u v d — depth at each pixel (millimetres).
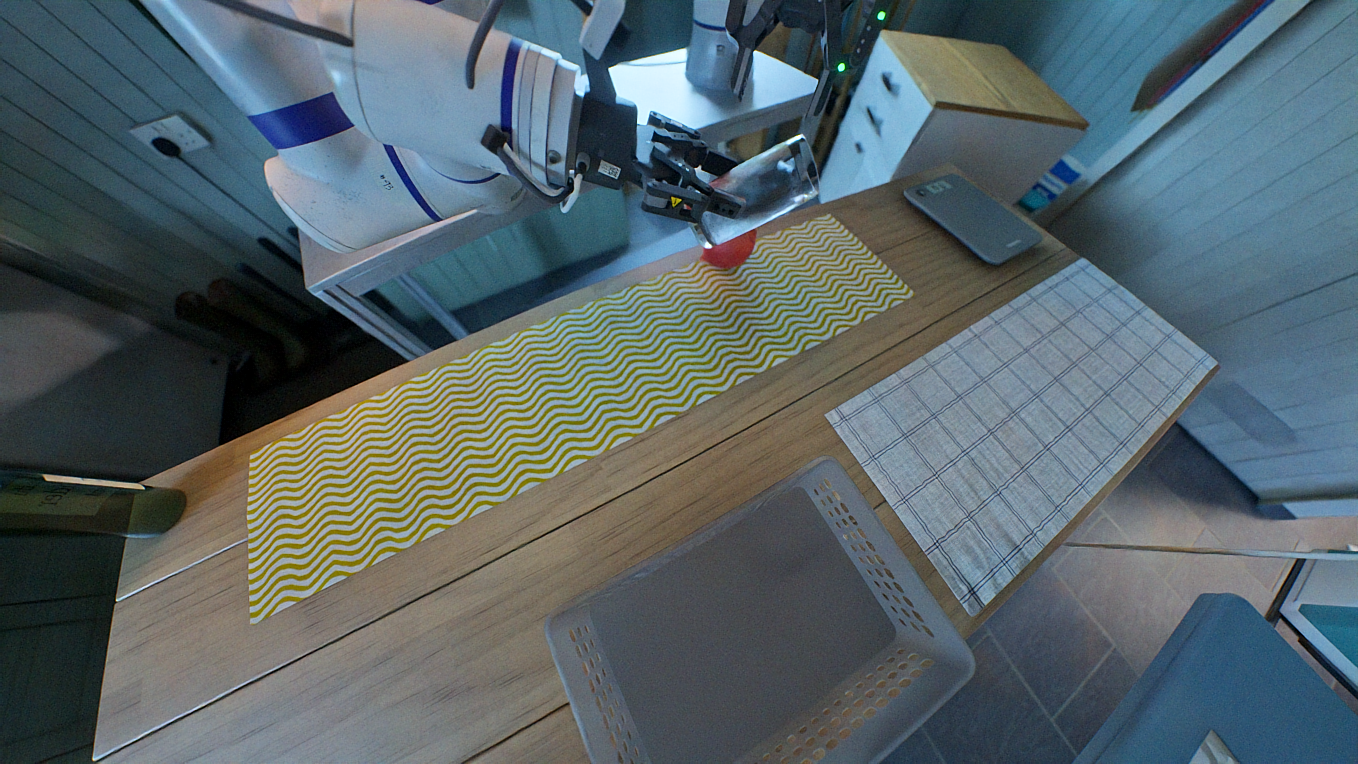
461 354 406
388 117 204
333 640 271
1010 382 393
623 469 345
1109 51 1364
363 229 303
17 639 606
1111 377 399
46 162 737
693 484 339
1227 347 1086
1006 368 402
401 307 1347
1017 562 302
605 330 420
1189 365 409
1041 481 338
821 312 437
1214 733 223
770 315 432
